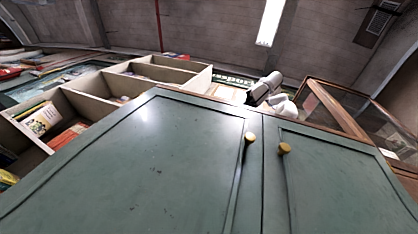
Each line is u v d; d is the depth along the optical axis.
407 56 1.098
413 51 1.047
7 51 2.911
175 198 0.220
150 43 2.854
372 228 0.188
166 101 0.464
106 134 0.312
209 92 1.490
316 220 0.207
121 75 0.957
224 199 0.228
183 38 2.571
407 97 1.082
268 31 1.697
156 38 2.733
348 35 1.666
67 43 3.572
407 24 1.129
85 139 0.290
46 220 0.153
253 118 0.441
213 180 0.254
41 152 0.626
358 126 0.564
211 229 0.189
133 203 0.203
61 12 2.855
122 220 0.181
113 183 0.223
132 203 0.203
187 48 2.691
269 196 0.239
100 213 0.182
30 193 0.171
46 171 0.212
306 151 0.344
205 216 0.203
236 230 0.191
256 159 0.306
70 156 0.244
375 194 0.247
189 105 0.460
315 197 0.242
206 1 2.021
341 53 1.865
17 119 0.488
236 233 0.188
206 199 0.225
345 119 0.631
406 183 0.314
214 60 2.693
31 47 3.260
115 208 0.192
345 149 0.367
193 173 0.261
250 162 0.298
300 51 2.084
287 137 0.383
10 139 0.530
